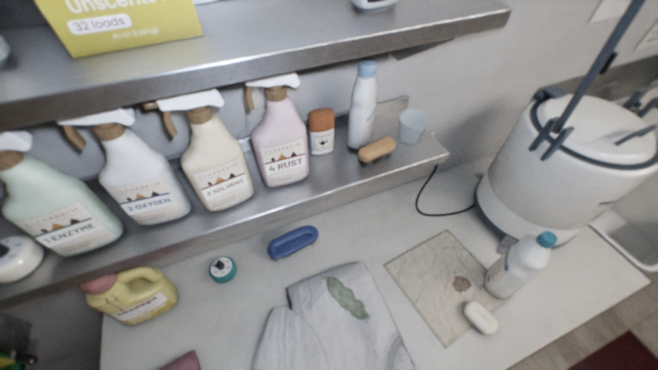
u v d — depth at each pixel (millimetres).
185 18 363
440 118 924
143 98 338
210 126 450
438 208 1050
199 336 778
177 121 588
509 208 874
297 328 774
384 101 767
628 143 683
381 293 856
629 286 878
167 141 610
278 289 860
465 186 1117
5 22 383
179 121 590
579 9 819
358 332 760
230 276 859
